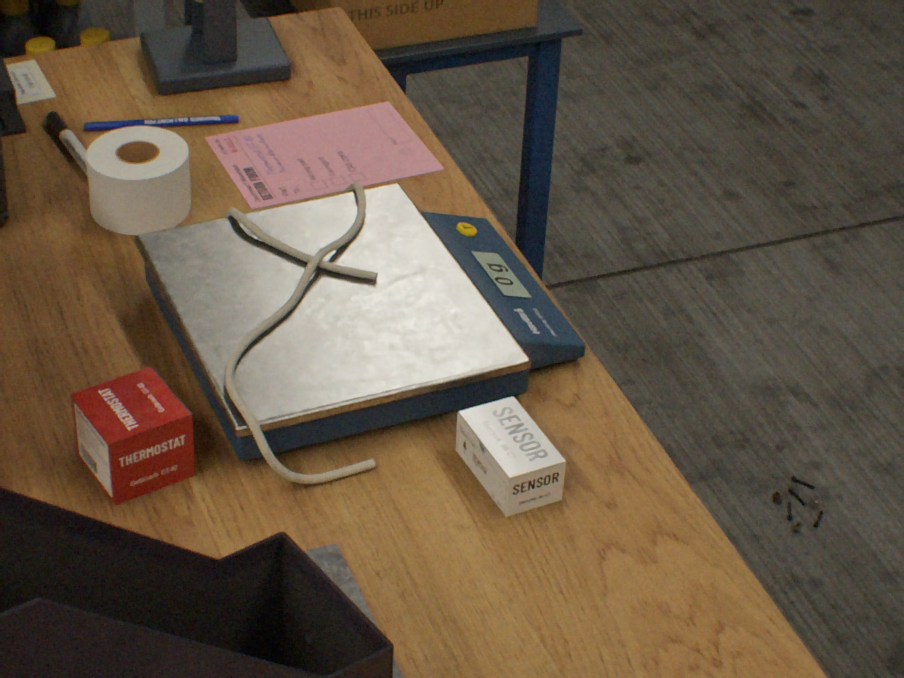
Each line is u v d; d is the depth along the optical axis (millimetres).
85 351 1723
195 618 1275
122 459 1538
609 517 1573
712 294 3385
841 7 4310
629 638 1463
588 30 4160
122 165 1856
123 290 1800
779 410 3130
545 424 1666
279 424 1574
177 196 1874
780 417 3116
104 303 1782
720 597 1502
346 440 1639
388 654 1206
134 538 1200
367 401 1599
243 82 2110
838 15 4277
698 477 2990
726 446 3052
